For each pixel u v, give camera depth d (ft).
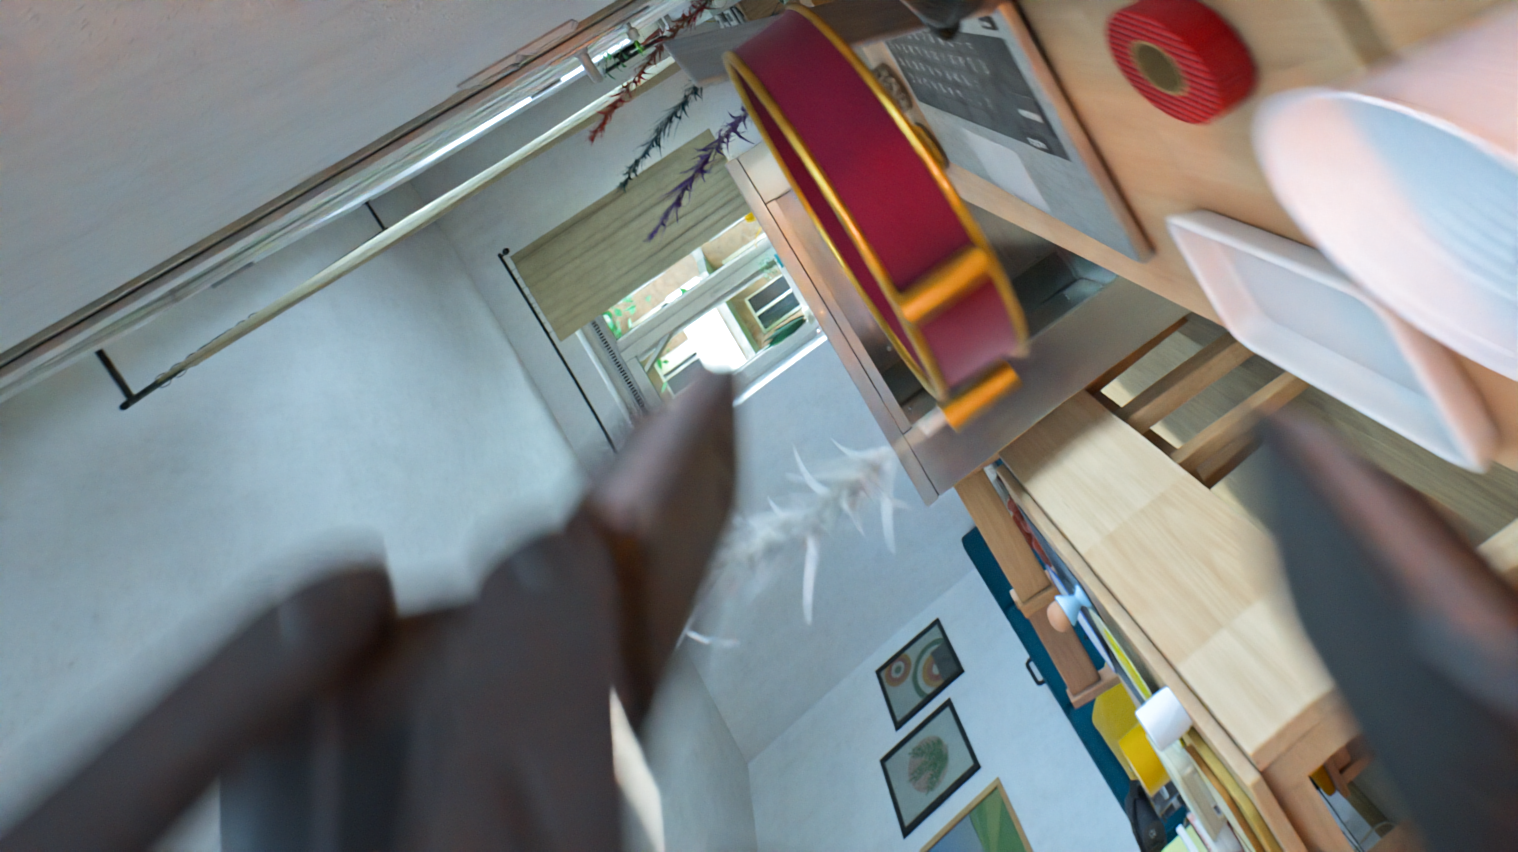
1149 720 4.716
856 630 17.833
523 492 13.939
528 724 0.182
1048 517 6.378
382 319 12.645
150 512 7.495
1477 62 0.572
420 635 0.255
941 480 6.236
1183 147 1.536
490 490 12.940
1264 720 4.347
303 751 0.234
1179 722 4.692
